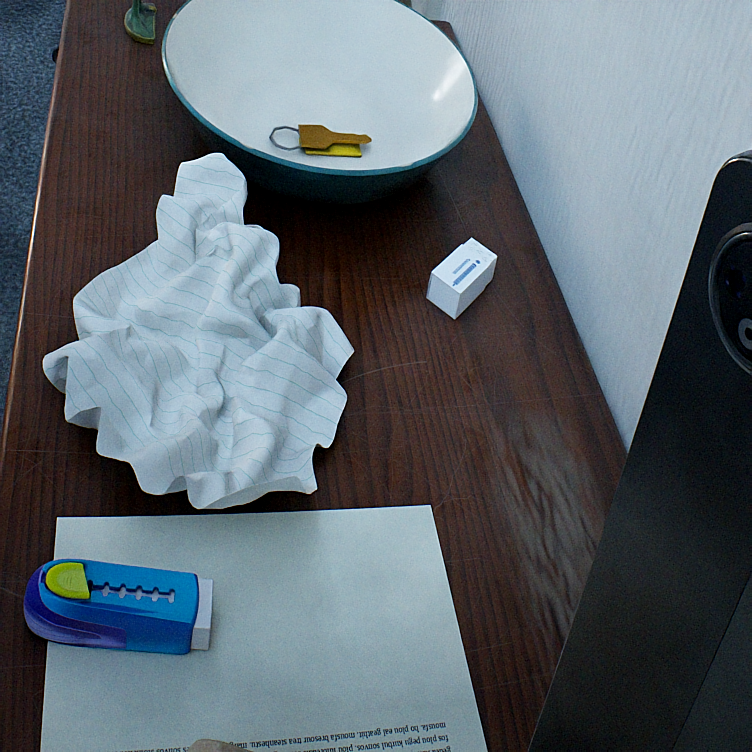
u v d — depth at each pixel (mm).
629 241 549
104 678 380
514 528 476
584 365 573
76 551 420
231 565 431
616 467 518
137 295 538
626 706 295
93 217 589
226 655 398
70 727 362
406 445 504
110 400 468
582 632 309
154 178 628
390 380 536
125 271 544
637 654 289
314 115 705
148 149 650
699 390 259
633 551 286
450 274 587
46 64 2265
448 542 463
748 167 239
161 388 498
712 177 471
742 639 255
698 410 260
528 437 523
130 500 446
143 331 523
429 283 588
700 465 261
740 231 241
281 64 746
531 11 704
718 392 254
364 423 509
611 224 571
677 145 504
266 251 533
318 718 385
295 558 440
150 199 612
